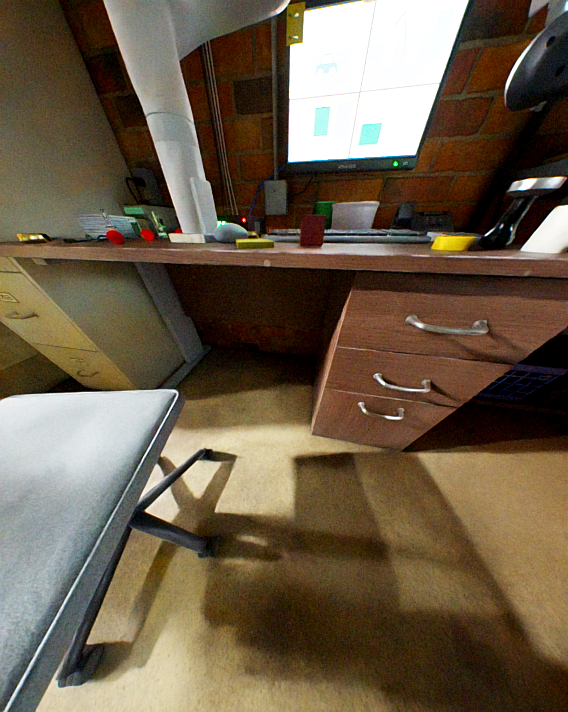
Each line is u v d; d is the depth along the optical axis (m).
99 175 0.656
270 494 0.631
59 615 0.181
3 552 0.206
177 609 0.442
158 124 0.311
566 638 0.411
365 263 0.278
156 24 0.254
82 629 0.372
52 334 0.724
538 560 0.506
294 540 0.539
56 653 0.172
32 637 0.170
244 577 0.482
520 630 0.419
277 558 0.509
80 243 0.414
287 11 0.426
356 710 0.350
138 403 0.384
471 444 0.775
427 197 0.641
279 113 0.578
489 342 0.344
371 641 0.408
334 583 0.474
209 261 0.323
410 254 0.261
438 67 0.438
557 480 0.665
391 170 0.572
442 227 0.537
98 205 0.665
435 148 0.565
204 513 0.589
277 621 0.428
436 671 0.380
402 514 0.587
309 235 0.356
